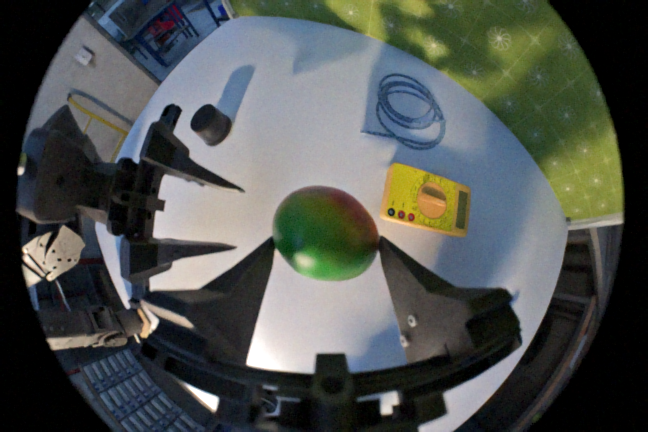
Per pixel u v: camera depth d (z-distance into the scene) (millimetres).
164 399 415
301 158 238
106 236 270
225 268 226
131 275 67
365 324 199
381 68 252
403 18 187
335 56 264
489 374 145
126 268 64
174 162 94
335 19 264
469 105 229
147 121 300
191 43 1657
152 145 79
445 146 223
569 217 149
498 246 192
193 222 241
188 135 268
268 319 211
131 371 395
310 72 261
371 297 205
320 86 254
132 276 68
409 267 79
